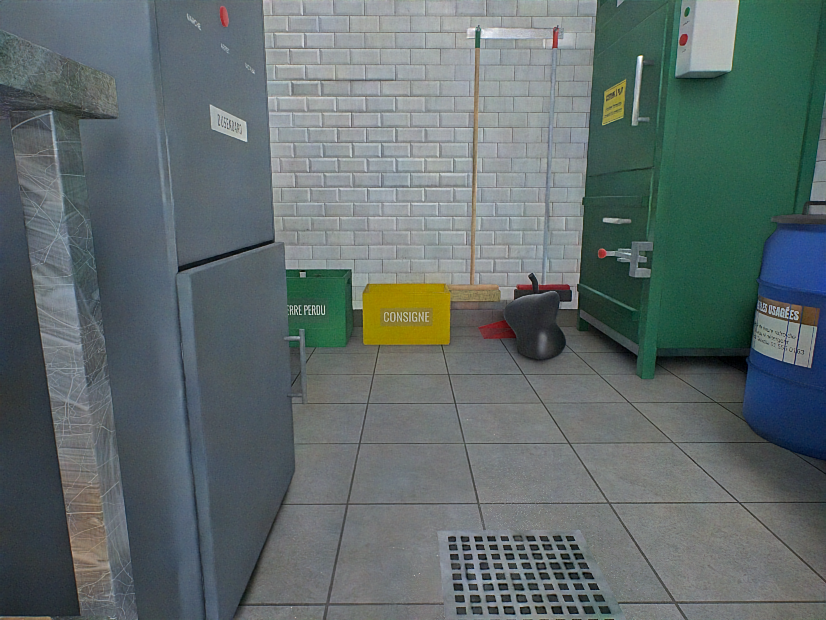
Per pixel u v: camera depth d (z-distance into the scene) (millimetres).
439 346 2468
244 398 839
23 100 418
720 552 1021
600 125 2427
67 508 526
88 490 522
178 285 631
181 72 653
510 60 2589
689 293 1961
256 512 904
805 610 876
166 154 612
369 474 1312
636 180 2044
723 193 1890
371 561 995
